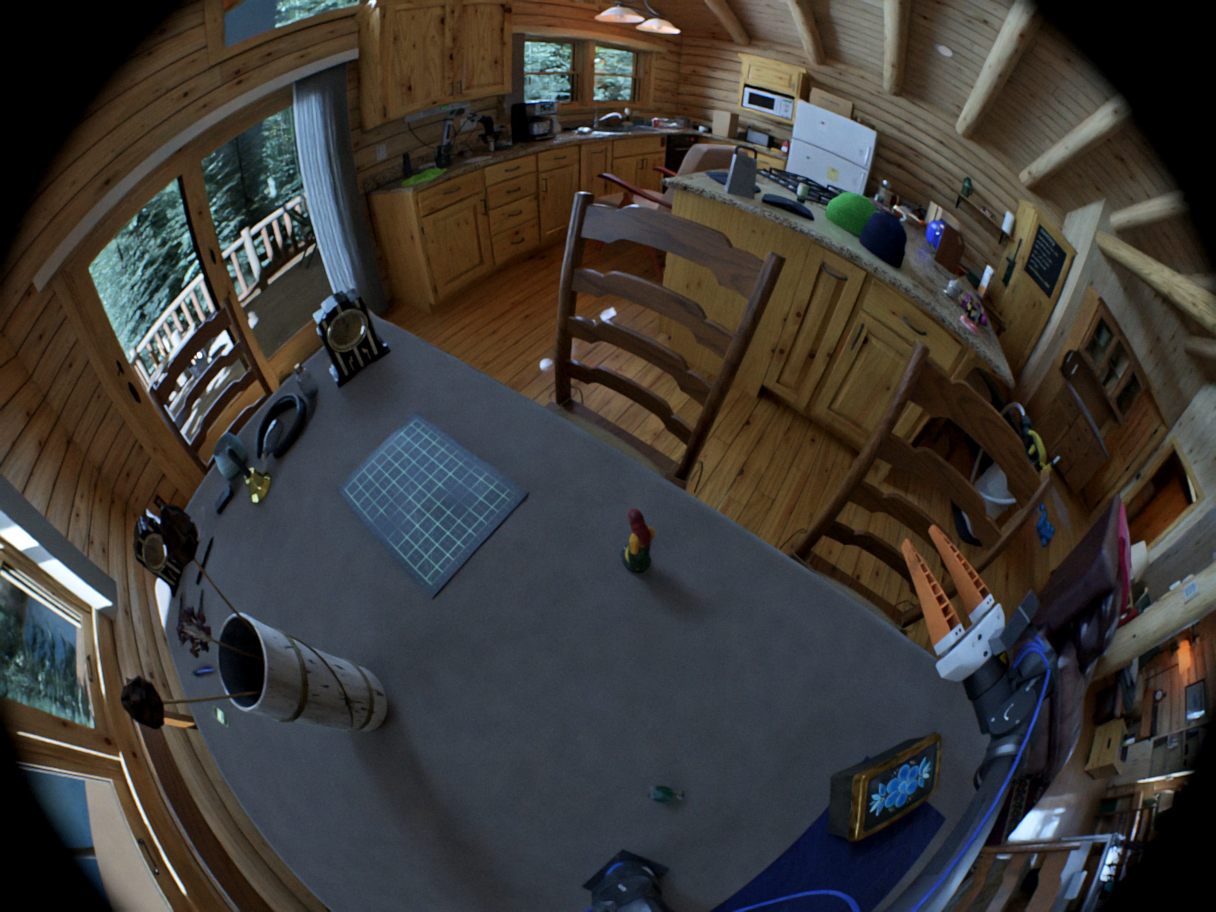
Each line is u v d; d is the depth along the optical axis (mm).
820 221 1121
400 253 1826
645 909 195
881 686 473
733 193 1139
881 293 1024
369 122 1018
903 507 664
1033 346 1716
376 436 695
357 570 557
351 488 632
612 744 452
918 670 474
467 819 374
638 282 773
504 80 1279
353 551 573
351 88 735
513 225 2082
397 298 2244
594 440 686
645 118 2755
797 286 1272
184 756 346
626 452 993
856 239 1082
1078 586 487
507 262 2380
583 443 685
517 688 487
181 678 343
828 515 762
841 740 434
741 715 471
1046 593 893
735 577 577
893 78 823
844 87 1468
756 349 1620
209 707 347
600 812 397
